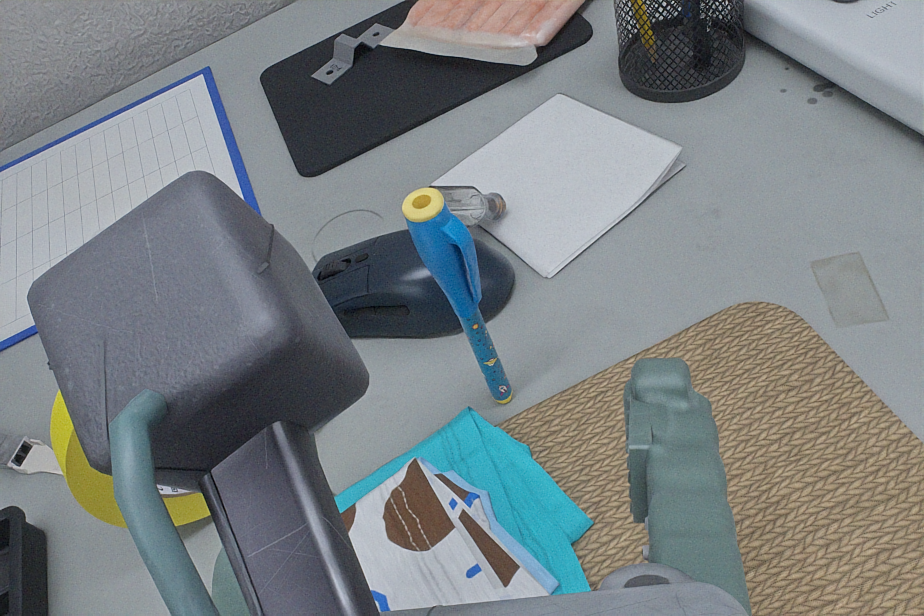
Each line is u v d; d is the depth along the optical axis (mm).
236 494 81
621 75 523
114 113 693
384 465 384
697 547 147
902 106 420
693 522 155
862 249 397
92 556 411
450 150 535
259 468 81
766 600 307
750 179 446
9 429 487
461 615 116
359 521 348
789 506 327
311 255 509
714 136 474
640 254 434
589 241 447
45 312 76
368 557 340
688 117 491
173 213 76
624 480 354
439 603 319
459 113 558
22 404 498
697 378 375
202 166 604
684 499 163
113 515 358
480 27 586
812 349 368
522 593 313
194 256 74
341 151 562
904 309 370
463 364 421
